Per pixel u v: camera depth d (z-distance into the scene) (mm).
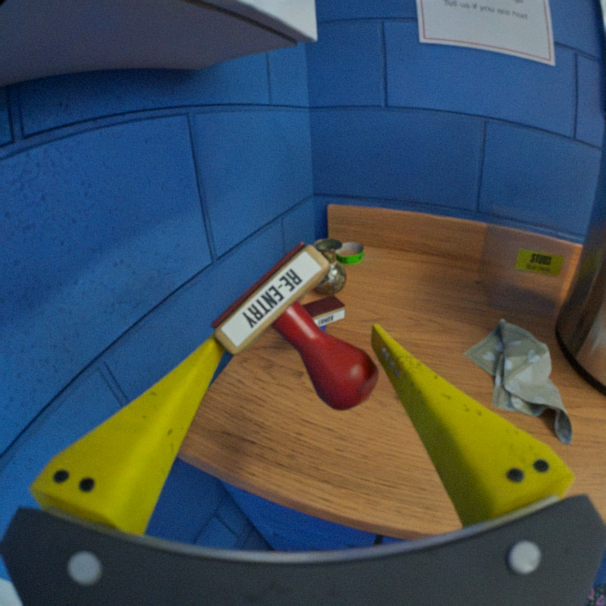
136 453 59
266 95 411
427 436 80
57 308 191
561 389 293
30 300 166
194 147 306
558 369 321
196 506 411
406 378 101
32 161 141
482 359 357
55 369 192
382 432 288
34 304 169
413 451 265
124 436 64
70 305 203
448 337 402
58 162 163
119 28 101
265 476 254
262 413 318
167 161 274
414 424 91
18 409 155
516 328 359
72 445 56
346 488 240
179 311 342
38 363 176
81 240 204
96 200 209
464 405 78
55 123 147
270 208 505
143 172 250
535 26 277
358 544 386
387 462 258
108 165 210
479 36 347
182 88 258
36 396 173
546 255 366
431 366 359
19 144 125
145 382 300
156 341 311
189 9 107
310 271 132
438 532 192
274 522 444
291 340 139
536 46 304
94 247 218
